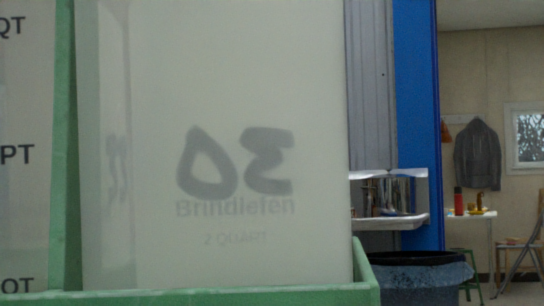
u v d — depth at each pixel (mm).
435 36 6260
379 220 5511
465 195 11664
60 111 404
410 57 6195
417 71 6186
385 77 6256
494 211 11103
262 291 371
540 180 11520
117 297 374
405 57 6200
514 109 11611
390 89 6231
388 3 6239
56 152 401
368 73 6275
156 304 373
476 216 9976
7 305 376
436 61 6257
